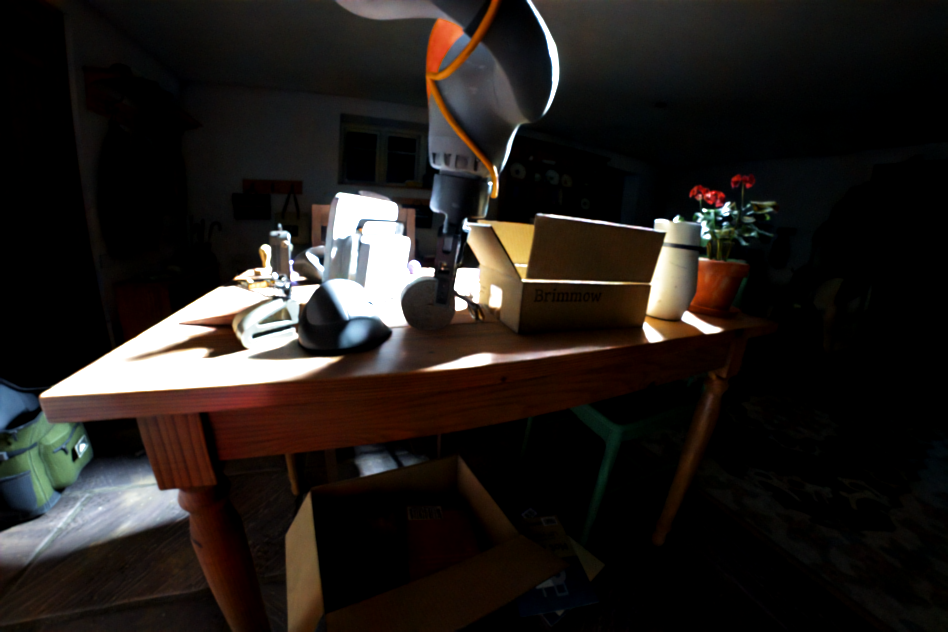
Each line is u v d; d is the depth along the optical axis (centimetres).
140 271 207.7
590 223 42.9
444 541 73.8
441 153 36.3
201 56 210.3
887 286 473.6
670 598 69.5
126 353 29.0
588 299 47.6
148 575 64.6
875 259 261.2
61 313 139.8
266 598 65.0
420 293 43.7
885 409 160.6
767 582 71.2
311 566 55.6
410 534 73.8
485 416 43.9
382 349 37.1
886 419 149.4
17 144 115.3
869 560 73.1
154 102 195.7
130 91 174.7
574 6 153.1
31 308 124.4
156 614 57.2
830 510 91.7
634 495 105.9
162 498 86.6
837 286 246.8
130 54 180.4
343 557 61.4
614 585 73.7
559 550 80.9
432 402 40.2
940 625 55.7
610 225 43.9
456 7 23.1
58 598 55.7
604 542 86.9
